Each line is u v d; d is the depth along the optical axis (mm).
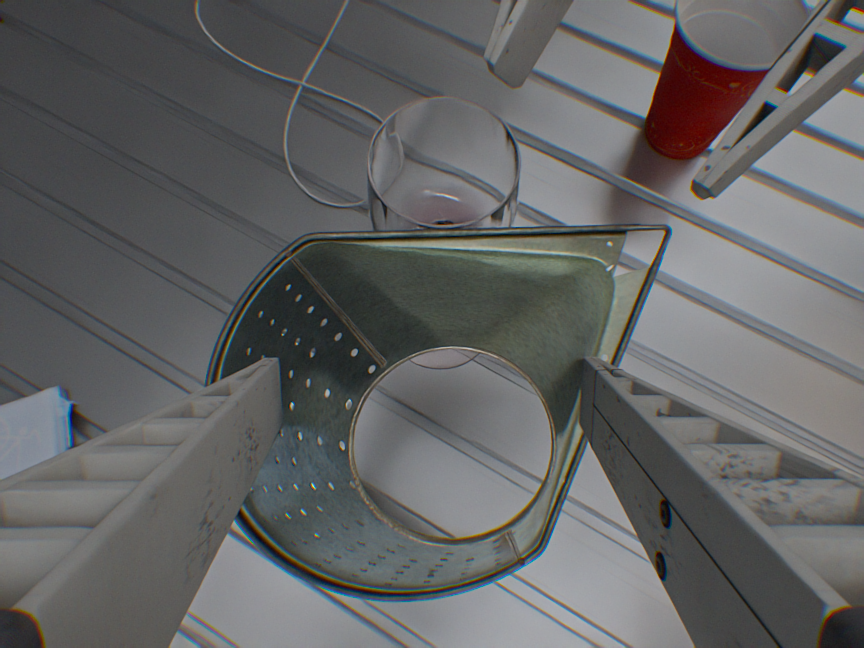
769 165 473
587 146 479
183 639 363
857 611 69
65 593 75
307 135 484
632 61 519
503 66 167
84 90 499
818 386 413
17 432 393
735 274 442
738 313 435
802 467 109
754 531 85
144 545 95
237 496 141
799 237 452
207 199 465
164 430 128
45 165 474
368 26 521
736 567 90
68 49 517
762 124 136
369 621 374
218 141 482
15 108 493
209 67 507
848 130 483
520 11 159
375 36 517
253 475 153
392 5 529
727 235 461
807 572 76
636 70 504
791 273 442
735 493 99
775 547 81
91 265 445
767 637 82
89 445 115
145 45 514
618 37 516
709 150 479
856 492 99
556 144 480
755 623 85
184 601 111
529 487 403
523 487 392
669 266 444
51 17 525
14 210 461
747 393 412
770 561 81
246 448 148
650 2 531
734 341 424
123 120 489
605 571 374
